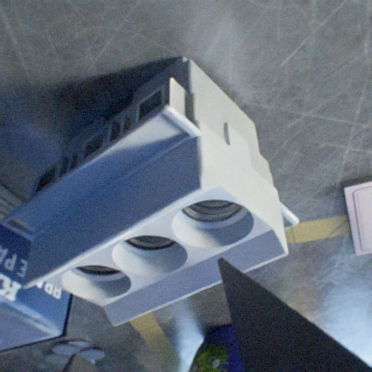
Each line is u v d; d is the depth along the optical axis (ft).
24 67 0.548
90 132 0.606
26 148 0.650
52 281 0.533
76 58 0.540
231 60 0.547
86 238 0.462
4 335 0.711
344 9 0.501
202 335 1.169
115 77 0.562
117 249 0.516
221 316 1.086
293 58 0.547
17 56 0.536
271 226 0.461
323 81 0.573
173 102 0.446
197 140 0.419
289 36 0.524
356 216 0.770
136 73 0.558
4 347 0.749
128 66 0.550
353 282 0.973
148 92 0.550
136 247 0.580
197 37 0.523
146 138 0.433
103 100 0.588
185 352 1.254
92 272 0.595
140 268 0.531
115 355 1.259
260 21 0.509
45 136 0.634
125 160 0.455
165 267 0.531
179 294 0.529
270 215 0.471
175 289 0.530
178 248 0.532
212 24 0.511
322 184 0.725
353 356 0.201
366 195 0.728
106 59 0.542
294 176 0.709
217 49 0.535
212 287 0.976
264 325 0.258
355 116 0.619
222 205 0.508
